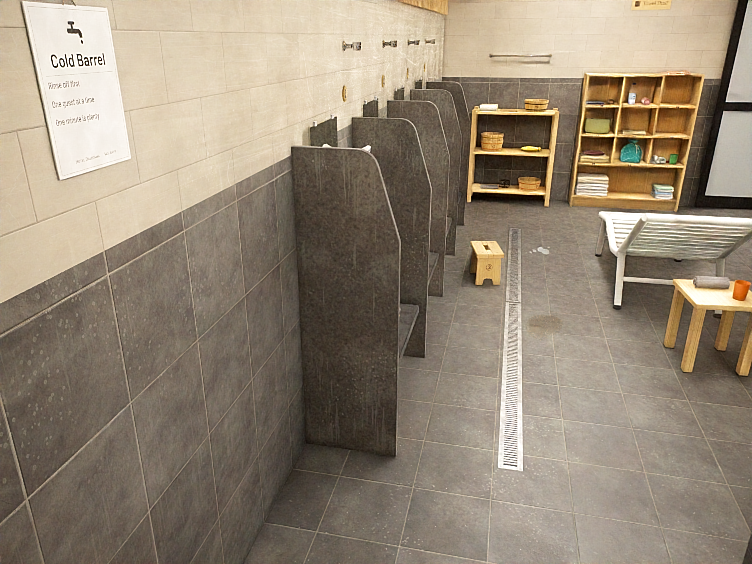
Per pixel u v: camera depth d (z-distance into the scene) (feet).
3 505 3.267
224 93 5.320
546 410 9.355
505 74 20.328
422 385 10.018
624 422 9.073
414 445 8.549
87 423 3.877
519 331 11.834
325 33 7.945
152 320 4.500
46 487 3.570
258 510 6.987
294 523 7.189
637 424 9.028
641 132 19.372
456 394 9.767
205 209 5.150
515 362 10.708
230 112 5.461
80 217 3.651
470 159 20.504
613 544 6.909
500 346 11.283
